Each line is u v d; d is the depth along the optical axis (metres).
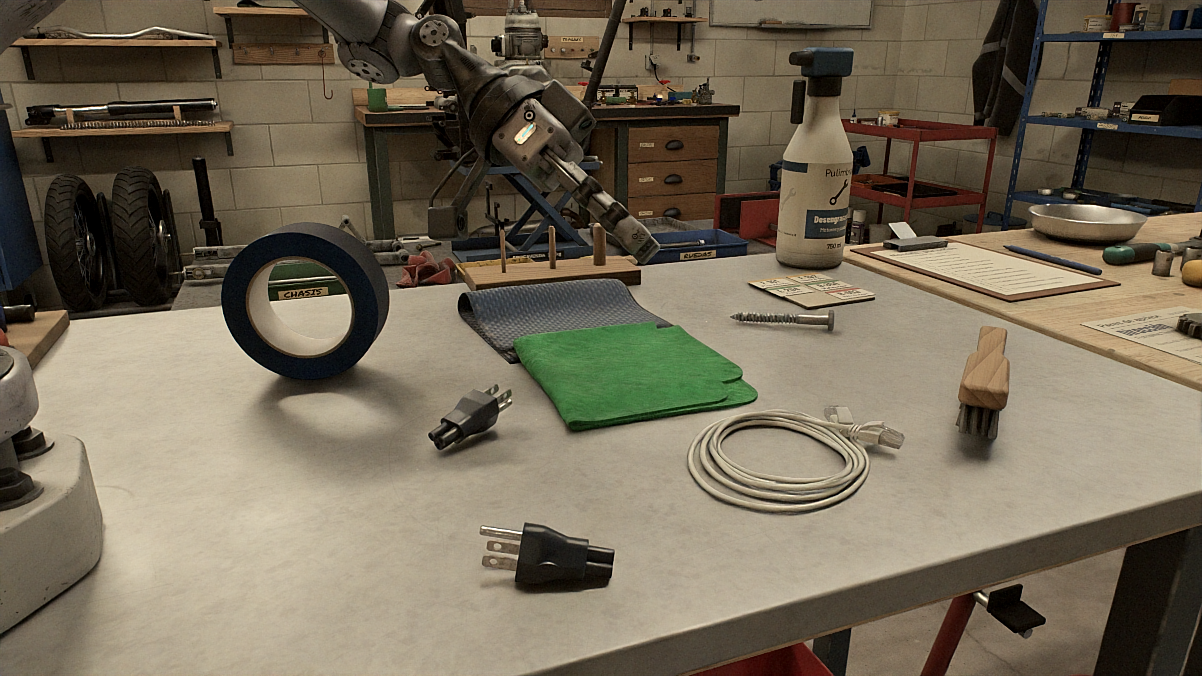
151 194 3.477
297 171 3.861
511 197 4.286
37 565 0.353
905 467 0.483
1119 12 3.454
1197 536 0.548
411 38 0.572
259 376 0.620
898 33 4.830
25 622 0.350
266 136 3.763
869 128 3.735
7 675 0.320
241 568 0.387
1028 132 4.085
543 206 2.176
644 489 0.458
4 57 3.315
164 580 0.378
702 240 2.374
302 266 2.017
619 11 2.168
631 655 0.337
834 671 1.218
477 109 0.552
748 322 0.748
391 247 2.344
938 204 3.599
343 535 0.413
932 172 4.740
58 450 0.403
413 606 0.360
